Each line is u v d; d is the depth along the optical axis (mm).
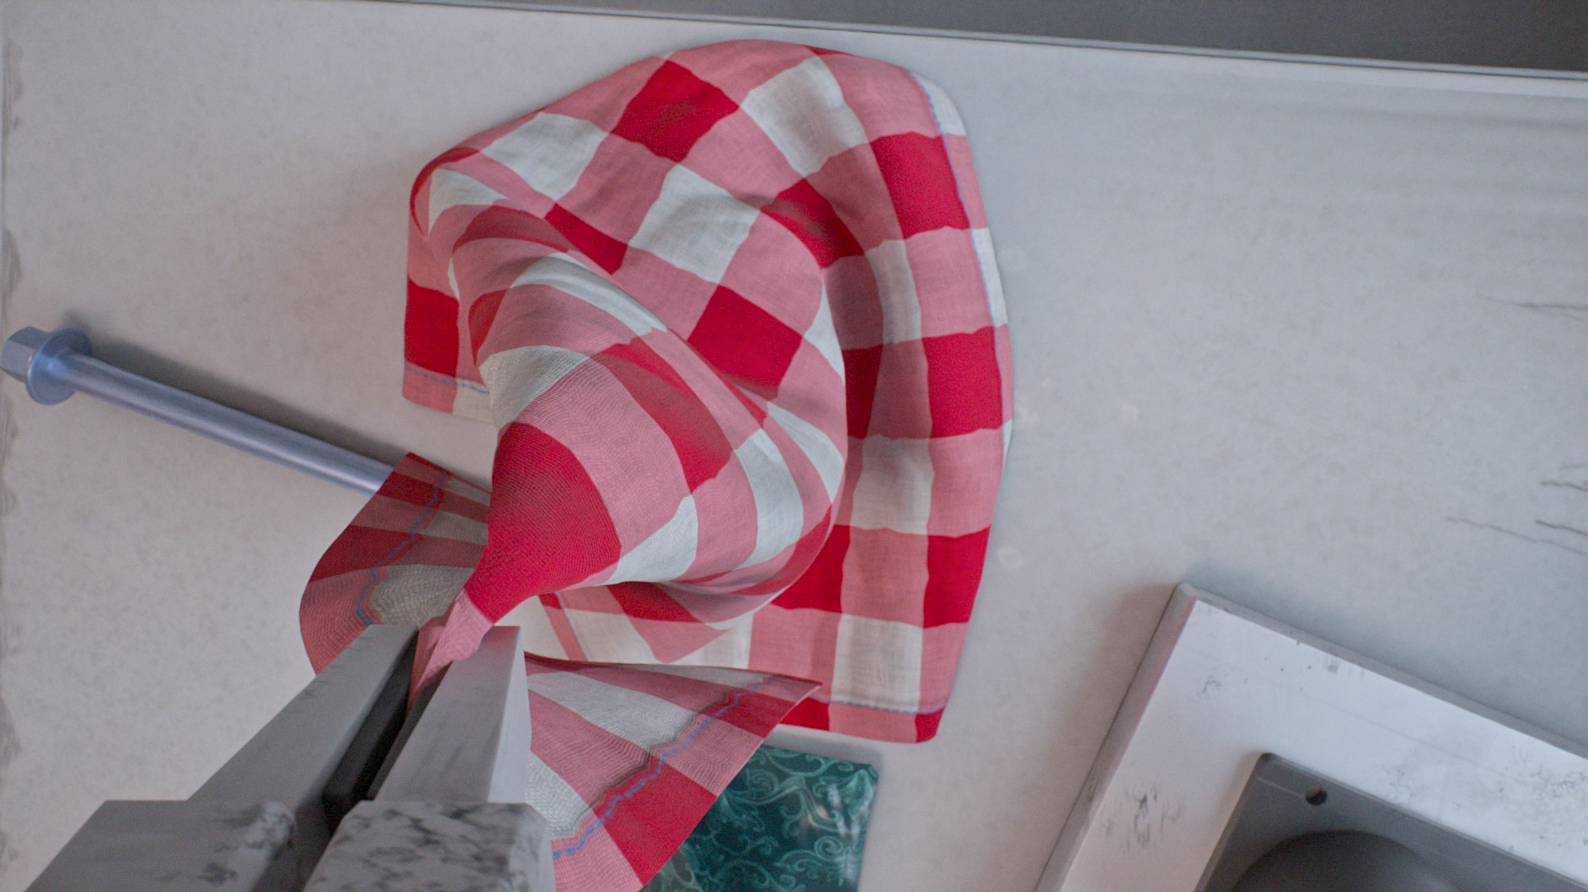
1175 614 291
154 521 332
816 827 307
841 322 302
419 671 98
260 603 331
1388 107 283
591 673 188
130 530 334
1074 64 291
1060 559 304
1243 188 289
